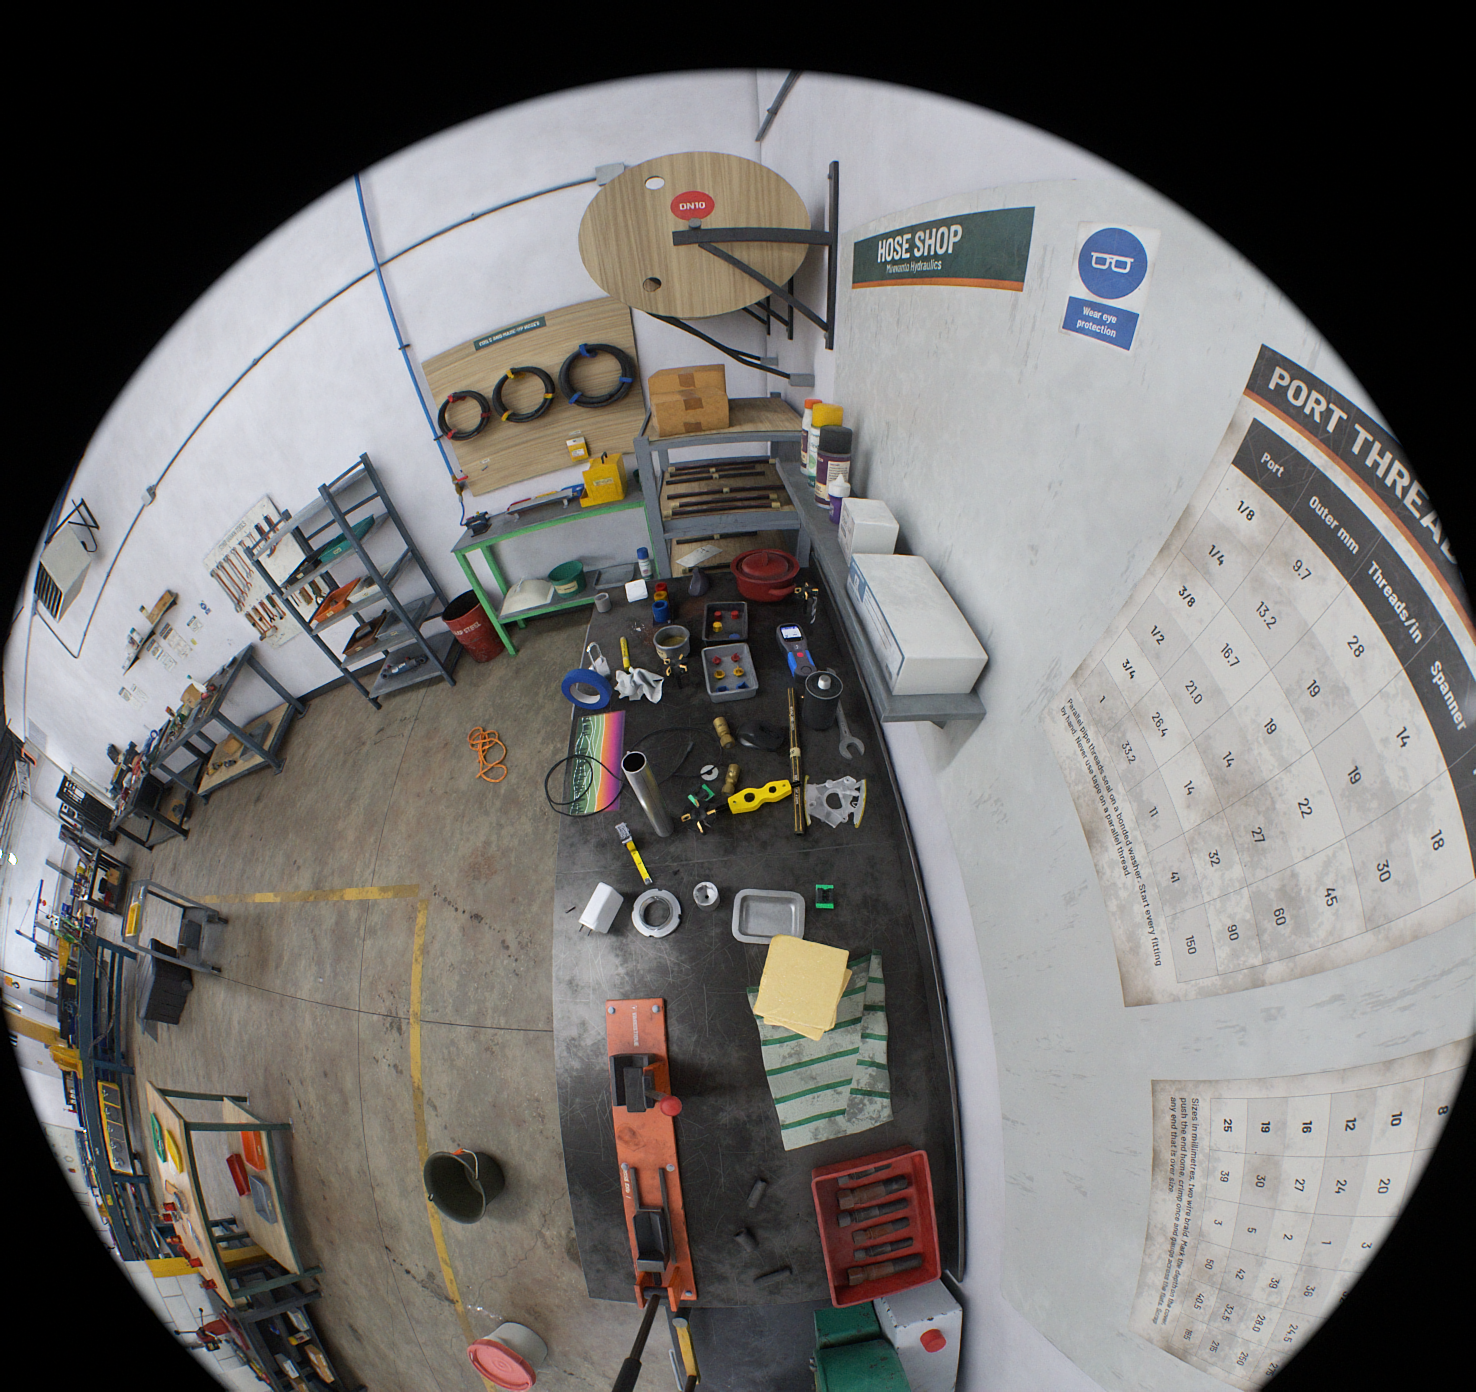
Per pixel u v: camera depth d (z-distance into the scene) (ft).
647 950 2.553
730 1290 1.622
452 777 6.700
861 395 1.766
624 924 2.623
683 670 3.110
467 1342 2.497
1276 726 0.371
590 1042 2.322
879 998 2.347
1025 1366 0.589
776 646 3.555
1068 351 0.435
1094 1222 0.700
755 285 1.492
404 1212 3.576
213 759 7.241
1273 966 0.381
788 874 2.724
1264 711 0.395
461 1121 4.388
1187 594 0.517
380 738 7.280
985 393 0.856
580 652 7.763
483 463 4.745
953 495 1.341
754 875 2.729
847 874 2.710
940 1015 2.154
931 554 1.684
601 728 3.248
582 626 8.112
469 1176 4.013
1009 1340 0.805
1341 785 0.226
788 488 2.435
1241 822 0.493
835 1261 1.684
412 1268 3.078
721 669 3.440
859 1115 2.094
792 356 2.855
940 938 2.310
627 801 2.977
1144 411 0.363
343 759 7.151
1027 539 1.021
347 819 6.478
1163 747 0.710
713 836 2.847
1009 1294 0.951
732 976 2.477
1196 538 0.427
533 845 6.098
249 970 5.070
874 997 2.365
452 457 4.453
